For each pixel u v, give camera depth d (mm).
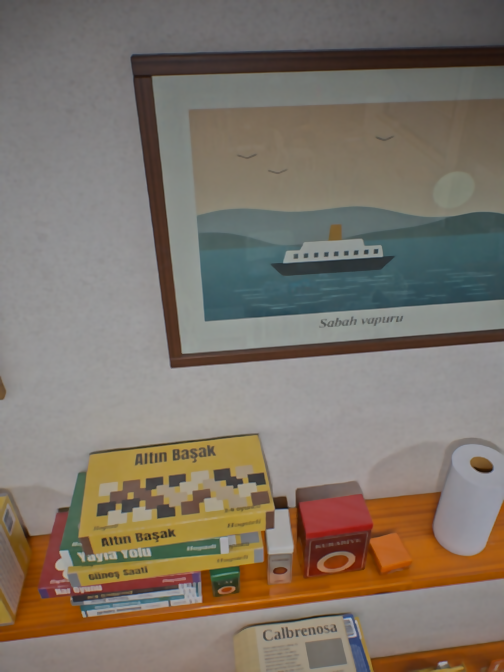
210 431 1106
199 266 877
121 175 790
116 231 837
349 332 992
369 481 1262
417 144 808
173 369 1004
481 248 925
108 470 1030
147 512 951
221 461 1047
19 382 977
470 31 739
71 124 742
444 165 832
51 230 823
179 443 1114
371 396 1107
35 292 879
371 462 1224
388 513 1262
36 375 973
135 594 1041
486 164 839
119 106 737
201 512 950
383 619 1647
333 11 704
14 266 849
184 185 799
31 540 1208
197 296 909
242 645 1503
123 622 1070
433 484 1298
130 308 918
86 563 977
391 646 1756
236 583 1082
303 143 786
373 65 725
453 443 1222
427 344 1015
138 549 968
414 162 823
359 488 1272
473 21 732
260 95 741
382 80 750
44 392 996
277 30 708
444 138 808
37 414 1024
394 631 1700
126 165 782
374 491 1285
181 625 1521
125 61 707
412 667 1760
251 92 737
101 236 839
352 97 758
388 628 1683
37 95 716
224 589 1086
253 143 777
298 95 747
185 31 696
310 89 745
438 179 844
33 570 1148
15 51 685
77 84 715
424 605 1629
